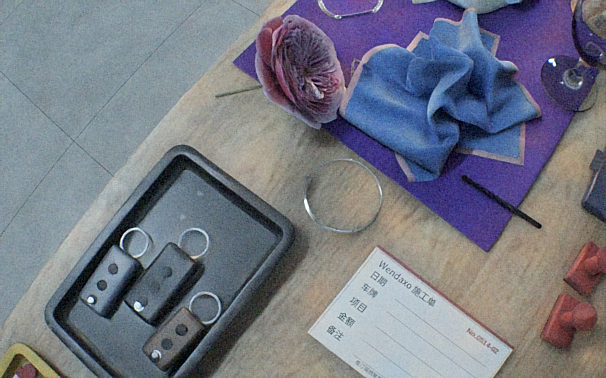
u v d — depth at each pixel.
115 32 1.432
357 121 0.467
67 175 1.292
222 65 0.512
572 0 0.516
